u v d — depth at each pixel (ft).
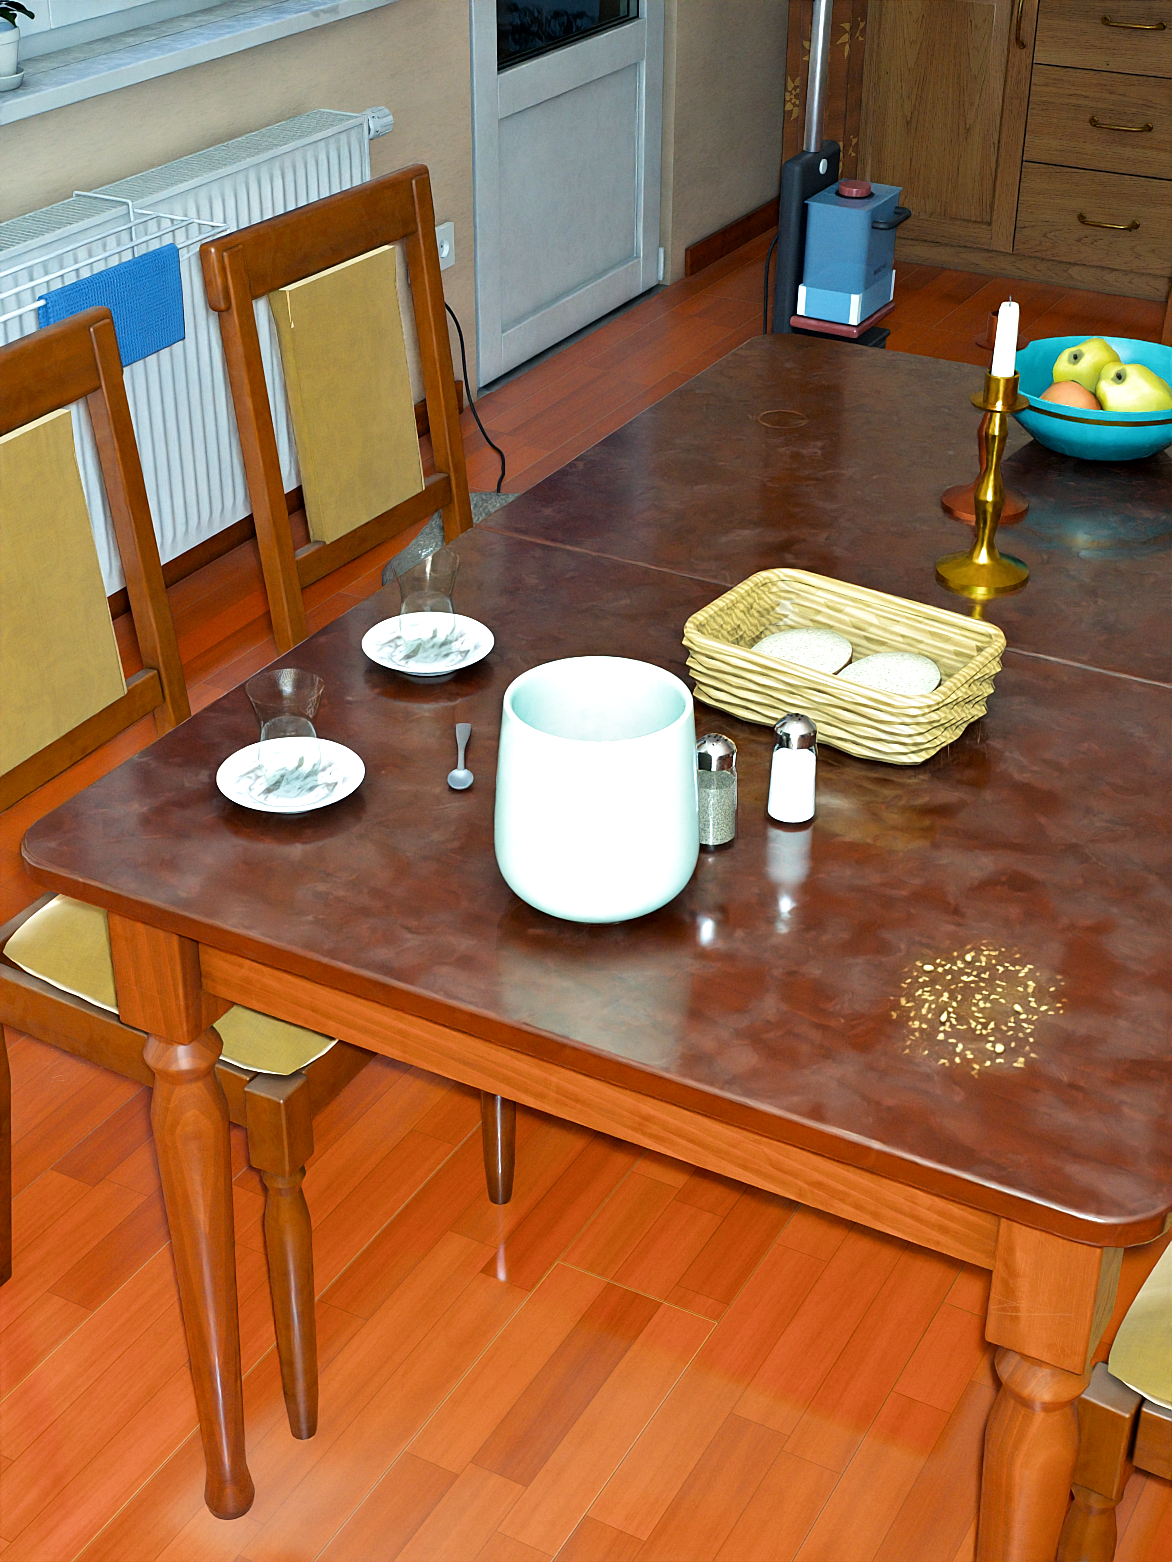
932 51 17.135
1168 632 6.592
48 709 7.086
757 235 18.702
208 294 7.810
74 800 5.718
